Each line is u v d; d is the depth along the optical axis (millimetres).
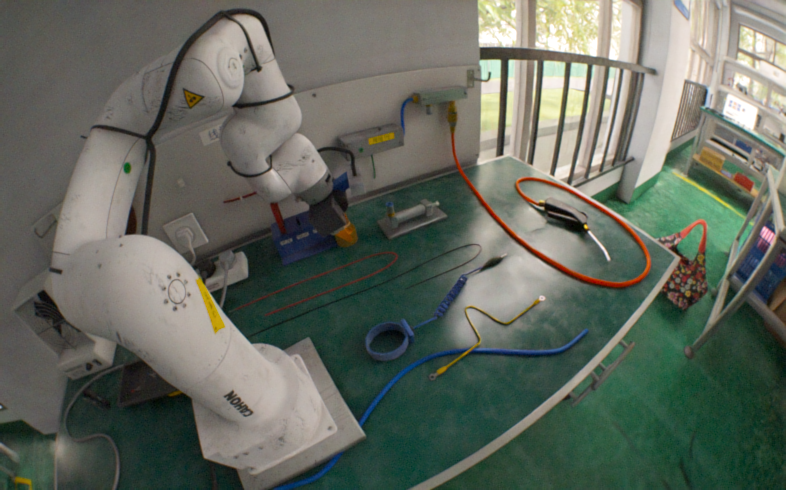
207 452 186
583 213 554
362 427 290
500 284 446
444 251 523
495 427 274
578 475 637
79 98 259
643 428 684
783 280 661
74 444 177
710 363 756
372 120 602
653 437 638
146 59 312
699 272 925
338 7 434
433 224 591
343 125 578
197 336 152
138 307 112
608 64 965
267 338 399
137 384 308
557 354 334
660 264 421
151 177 189
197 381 156
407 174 729
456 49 594
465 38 585
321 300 455
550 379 308
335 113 555
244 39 215
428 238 557
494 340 368
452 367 344
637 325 1052
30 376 336
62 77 209
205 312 164
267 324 421
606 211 563
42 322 222
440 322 403
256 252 573
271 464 234
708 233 1434
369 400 318
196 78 168
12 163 186
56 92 214
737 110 1429
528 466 714
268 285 492
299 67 475
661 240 1141
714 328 706
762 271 464
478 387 318
